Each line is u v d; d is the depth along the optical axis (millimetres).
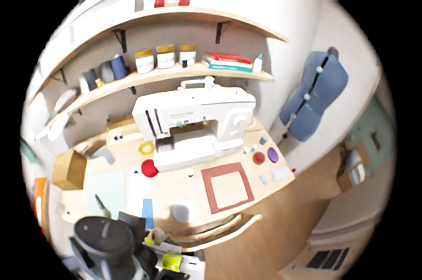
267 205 1059
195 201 408
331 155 1694
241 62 390
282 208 1025
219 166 517
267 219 952
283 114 690
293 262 483
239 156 563
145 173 399
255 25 233
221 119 392
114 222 64
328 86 300
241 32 378
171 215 359
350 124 365
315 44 362
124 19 109
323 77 303
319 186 1190
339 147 1934
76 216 181
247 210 1025
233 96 350
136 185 406
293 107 588
